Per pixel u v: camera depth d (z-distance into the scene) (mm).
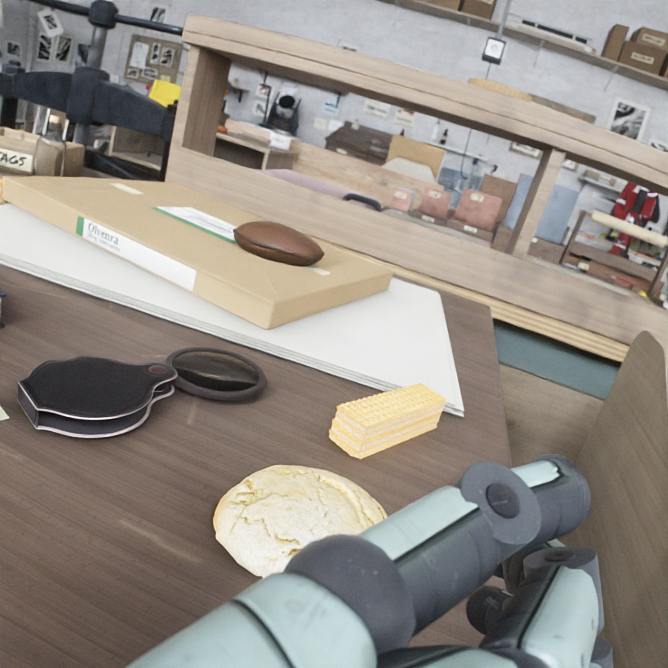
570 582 93
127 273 470
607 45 4625
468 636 213
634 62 4558
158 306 422
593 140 759
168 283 476
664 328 810
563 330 850
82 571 190
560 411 918
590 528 509
